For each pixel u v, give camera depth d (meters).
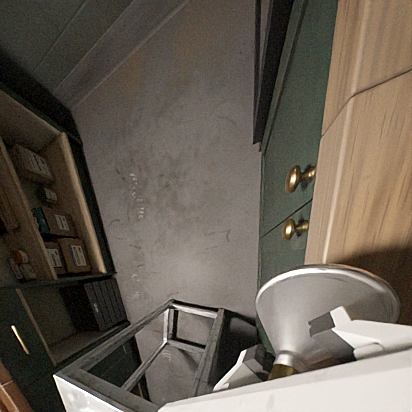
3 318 0.682
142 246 1.167
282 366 0.073
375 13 0.079
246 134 0.733
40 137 0.961
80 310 1.392
